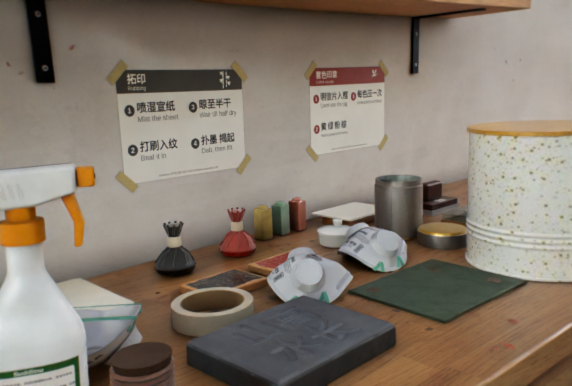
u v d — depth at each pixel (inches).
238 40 43.94
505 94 72.27
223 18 42.84
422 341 27.30
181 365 25.71
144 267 39.13
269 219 44.50
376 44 54.90
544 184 33.74
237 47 43.94
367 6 47.33
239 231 40.70
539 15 75.53
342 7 47.28
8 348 20.30
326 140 51.58
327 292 31.89
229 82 43.71
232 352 24.32
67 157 36.09
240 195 45.55
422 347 26.72
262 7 45.20
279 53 46.83
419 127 61.01
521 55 73.75
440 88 62.83
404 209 42.87
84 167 20.80
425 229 41.98
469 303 31.18
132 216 39.40
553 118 81.67
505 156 34.47
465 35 64.90
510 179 34.47
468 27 65.11
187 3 40.70
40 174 20.13
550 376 32.64
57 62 35.19
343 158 53.41
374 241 36.83
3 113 33.52
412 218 43.14
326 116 51.26
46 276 20.96
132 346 18.28
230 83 43.78
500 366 25.05
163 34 39.66
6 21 33.25
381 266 36.54
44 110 34.94
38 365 20.57
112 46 37.34
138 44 38.51
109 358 26.10
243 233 40.69
